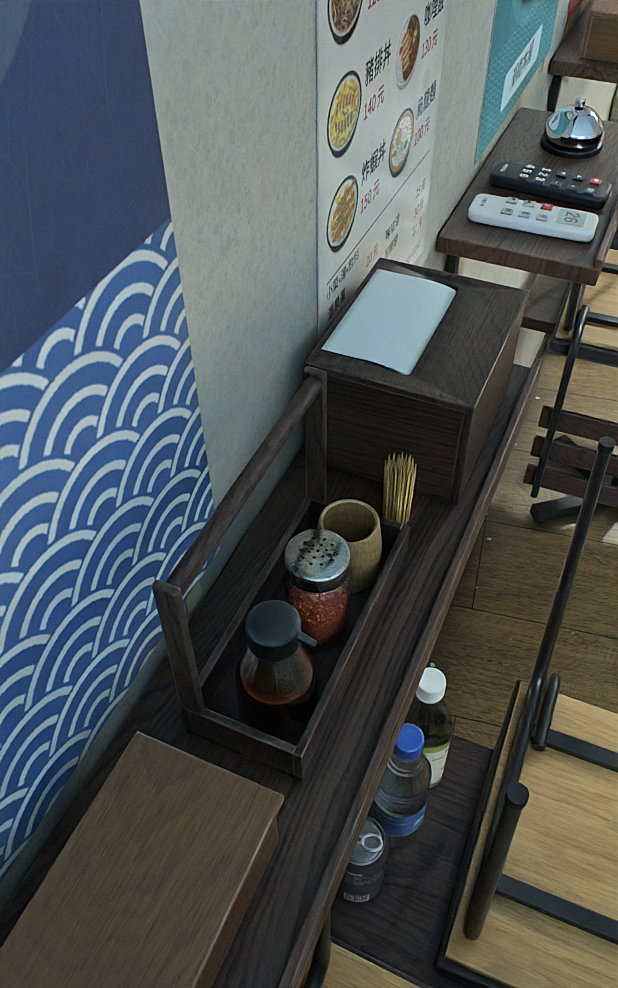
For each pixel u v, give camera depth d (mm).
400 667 579
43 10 306
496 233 979
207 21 411
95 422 418
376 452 670
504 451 709
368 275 716
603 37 1324
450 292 701
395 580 628
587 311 1712
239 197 496
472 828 1023
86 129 347
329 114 579
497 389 698
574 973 898
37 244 340
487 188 1055
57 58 320
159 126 399
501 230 984
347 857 496
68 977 387
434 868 1017
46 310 357
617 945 916
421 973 939
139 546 502
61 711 472
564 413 1778
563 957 909
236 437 598
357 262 731
